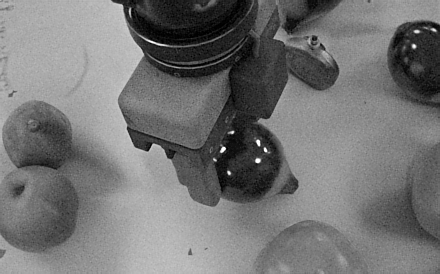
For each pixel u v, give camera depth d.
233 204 0.521
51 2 0.585
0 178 0.534
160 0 0.331
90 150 0.539
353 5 0.574
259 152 0.475
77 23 0.577
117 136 0.542
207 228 0.516
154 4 0.334
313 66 0.517
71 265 0.510
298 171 0.528
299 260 0.443
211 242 0.513
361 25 0.567
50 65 0.565
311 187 0.524
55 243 0.474
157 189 0.527
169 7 0.336
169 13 0.339
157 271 0.507
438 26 0.504
